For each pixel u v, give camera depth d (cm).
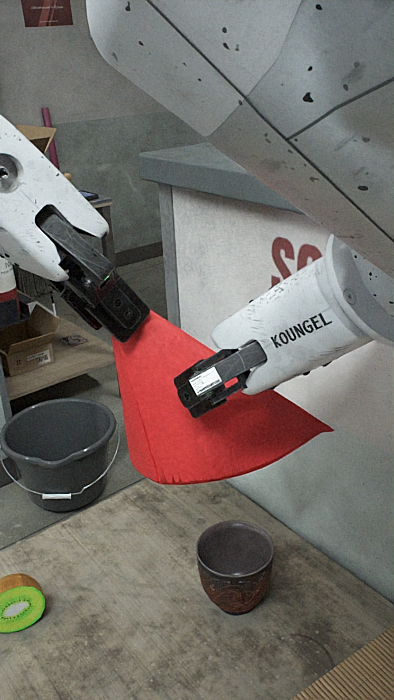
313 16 8.7
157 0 9.4
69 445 206.5
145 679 54.3
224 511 73.6
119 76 362.4
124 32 10.3
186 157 64.9
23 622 59.2
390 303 26.8
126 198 391.4
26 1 317.9
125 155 381.3
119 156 378.9
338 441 60.5
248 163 12.3
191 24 9.5
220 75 10.1
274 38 9.1
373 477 58.1
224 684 53.5
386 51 8.3
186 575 64.9
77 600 62.6
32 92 334.5
